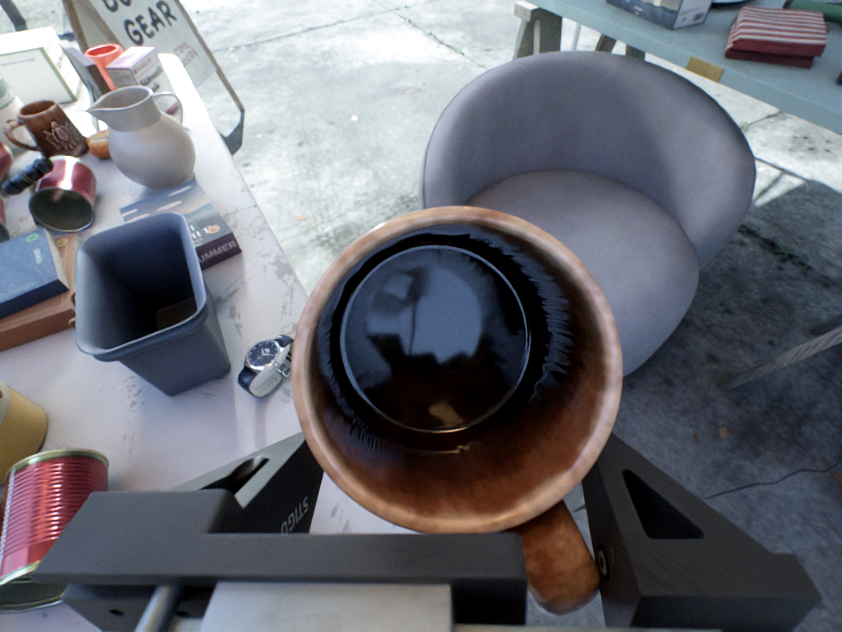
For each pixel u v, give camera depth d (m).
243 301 0.659
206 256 0.694
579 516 1.124
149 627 0.072
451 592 0.069
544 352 0.167
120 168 0.785
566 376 0.133
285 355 0.592
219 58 3.204
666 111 1.200
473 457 0.150
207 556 0.075
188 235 0.545
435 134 1.160
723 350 1.418
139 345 0.453
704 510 0.096
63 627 0.408
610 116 1.304
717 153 1.115
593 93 1.270
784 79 0.919
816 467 1.173
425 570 0.069
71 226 0.790
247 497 0.095
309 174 2.183
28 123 0.882
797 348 1.118
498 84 1.207
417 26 3.425
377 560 0.071
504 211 1.287
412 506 0.105
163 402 0.555
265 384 0.562
